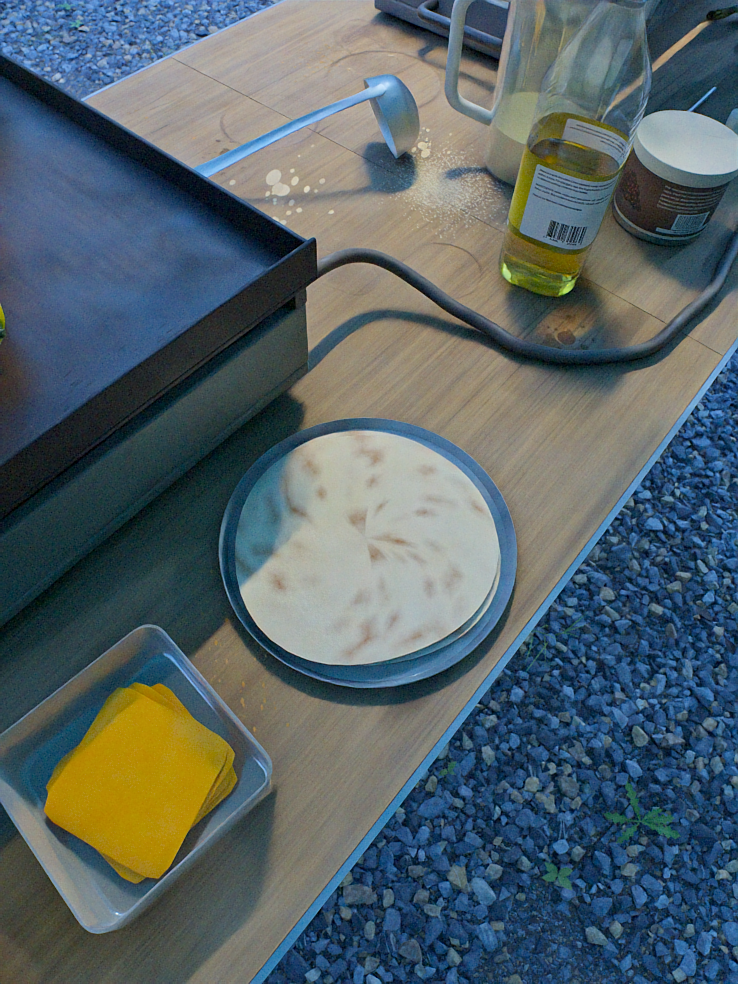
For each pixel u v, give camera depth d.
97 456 0.422
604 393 0.588
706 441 1.481
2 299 0.454
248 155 0.680
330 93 0.814
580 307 0.640
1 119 0.563
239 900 0.386
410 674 0.455
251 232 0.491
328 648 0.452
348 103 0.675
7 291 0.459
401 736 0.437
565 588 1.295
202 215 0.504
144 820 0.393
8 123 0.560
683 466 1.456
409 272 0.607
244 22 0.901
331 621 0.462
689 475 1.441
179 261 0.478
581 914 1.022
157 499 0.520
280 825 0.407
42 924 0.375
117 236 0.490
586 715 1.176
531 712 1.180
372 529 0.500
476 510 0.512
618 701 1.189
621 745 1.149
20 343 0.435
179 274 0.471
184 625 0.470
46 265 0.473
